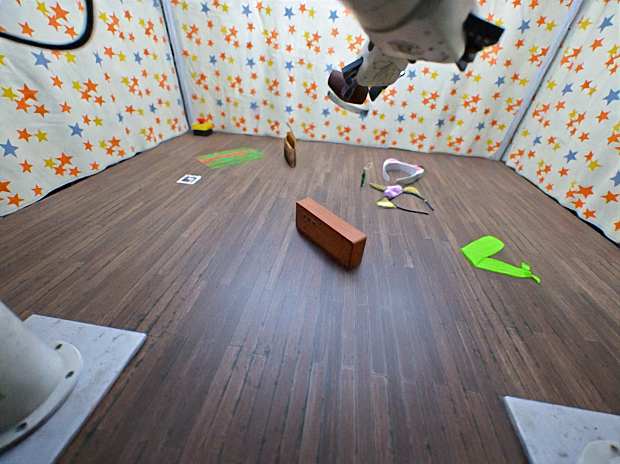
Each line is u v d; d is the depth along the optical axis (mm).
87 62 760
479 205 790
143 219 627
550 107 929
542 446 289
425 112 1121
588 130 771
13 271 468
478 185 918
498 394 341
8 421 263
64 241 544
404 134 1198
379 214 711
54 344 343
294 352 373
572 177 813
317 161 1026
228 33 1052
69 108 723
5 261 487
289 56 1069
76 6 712
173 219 634
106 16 796
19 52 606
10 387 255
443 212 741
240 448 280
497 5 902
